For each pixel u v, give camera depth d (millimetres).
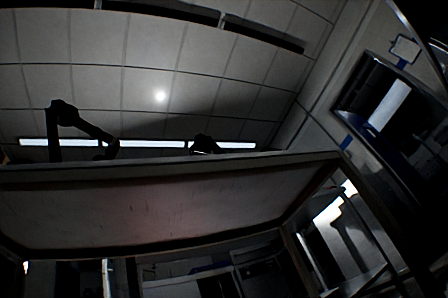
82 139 2325
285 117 3308
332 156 525
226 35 2053
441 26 432
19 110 1722
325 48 2465
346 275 1473
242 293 2065
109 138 814
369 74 3167
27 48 1357
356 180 487
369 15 1781
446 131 2577
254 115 3069
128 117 2403
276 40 2176
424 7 388
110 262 1976
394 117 3654
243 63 2377
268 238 1539
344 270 1504
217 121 2930
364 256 1351
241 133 3264
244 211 643
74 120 664
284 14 2024
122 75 1996
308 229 2080
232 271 2256
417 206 1449
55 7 1247
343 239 1573
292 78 2762
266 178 528
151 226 535
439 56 528
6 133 1810
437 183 2517
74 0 1233
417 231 1286
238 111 2915
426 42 502
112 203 407
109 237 520
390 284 1100
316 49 2494
